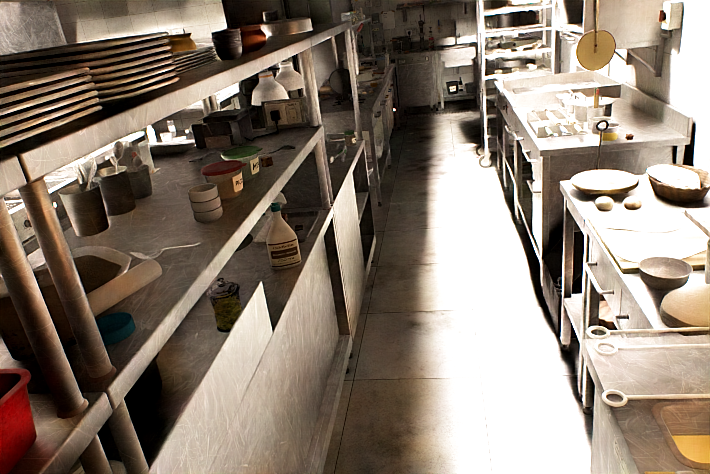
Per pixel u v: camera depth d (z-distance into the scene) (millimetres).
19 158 656
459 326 2980
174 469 979
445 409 2409
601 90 3736
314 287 2265
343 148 3287
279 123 2273
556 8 5657
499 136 5172
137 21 6251
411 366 2714
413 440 2266
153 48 1075
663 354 1187
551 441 2174
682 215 1878
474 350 2770
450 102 8696
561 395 2402
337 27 2782
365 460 2200
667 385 1100
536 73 4604
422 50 8129
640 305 1457
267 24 2627
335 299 2615
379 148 5424
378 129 6185
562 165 2914
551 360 2627
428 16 8339
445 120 7577
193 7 6117
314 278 2274
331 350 2497
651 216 1886
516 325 2925
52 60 849
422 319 3087
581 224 2132
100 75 868
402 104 8277
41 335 695
